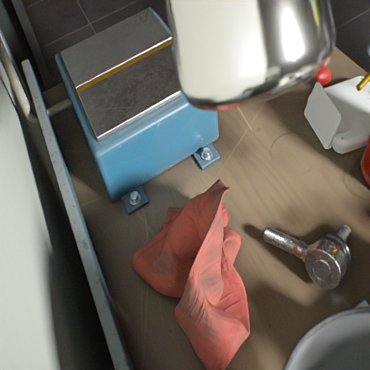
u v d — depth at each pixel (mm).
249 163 522
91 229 501
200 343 360
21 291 260
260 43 176
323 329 194
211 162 529
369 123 508
